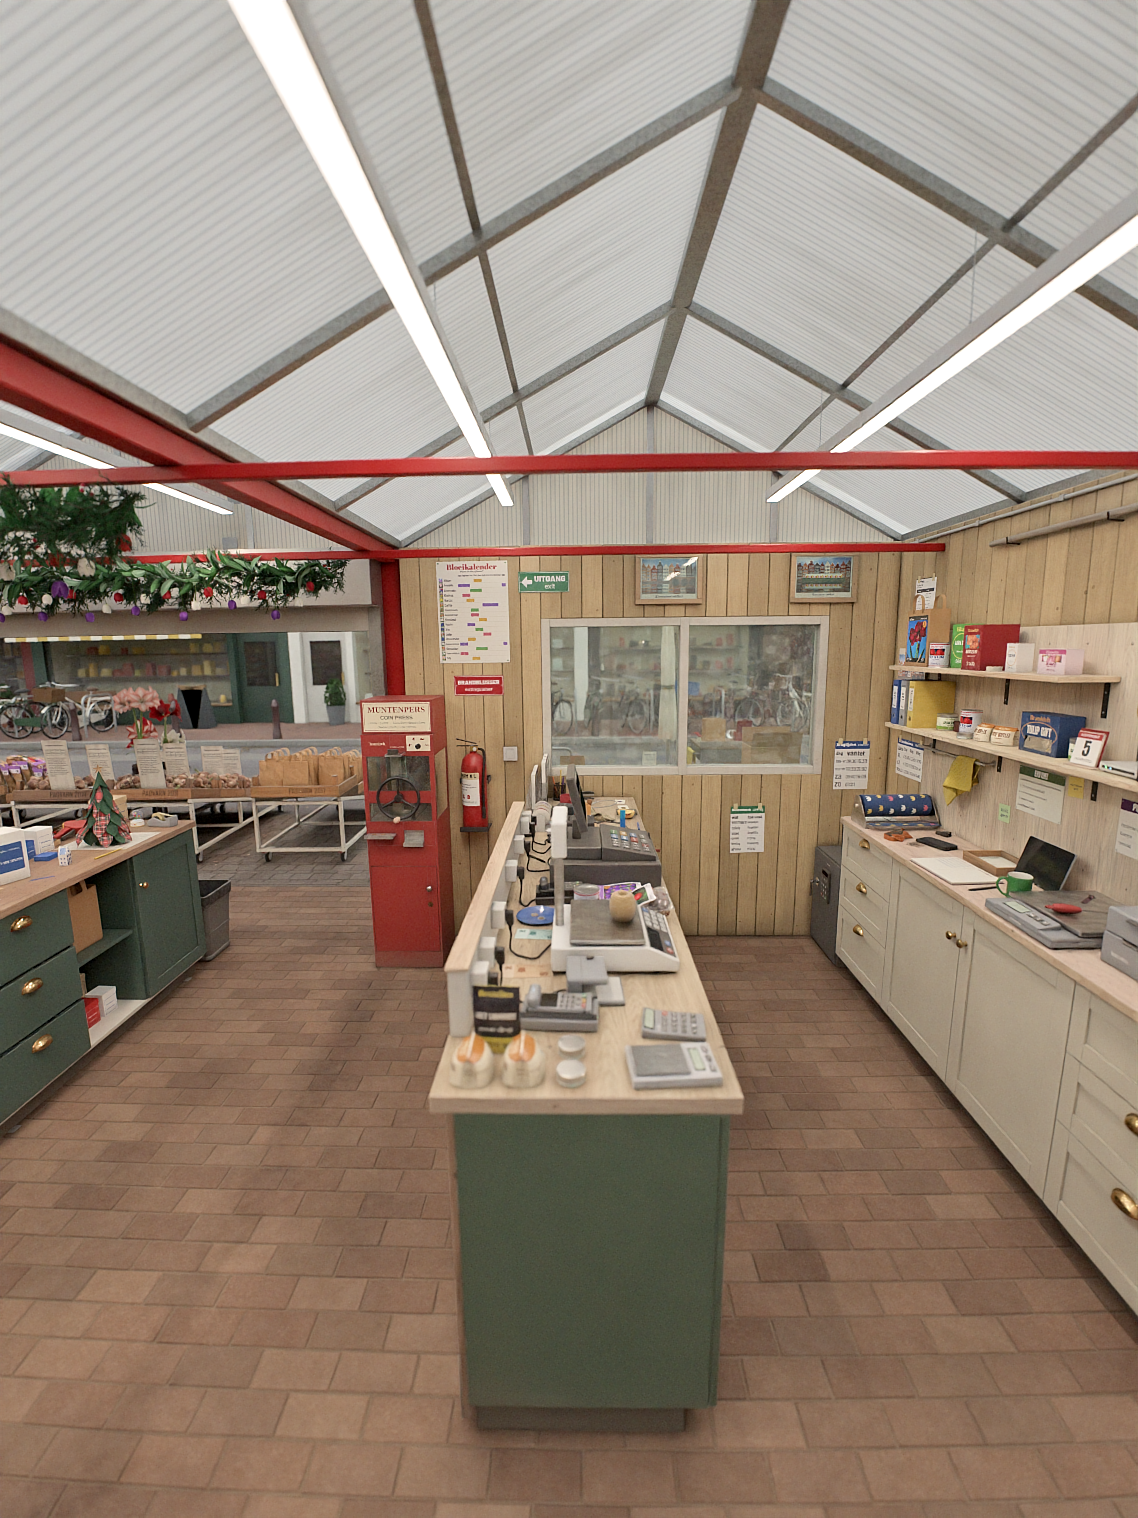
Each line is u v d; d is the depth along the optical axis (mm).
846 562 3791
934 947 2686
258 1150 2422
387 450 2643
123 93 952
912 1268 1919
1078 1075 1879
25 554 1765
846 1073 2827
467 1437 1512
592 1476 1433
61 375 1344
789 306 2400
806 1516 1353
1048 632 2562
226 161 1142
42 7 806
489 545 3948
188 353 1544
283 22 754
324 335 1704
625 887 2427
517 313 2162
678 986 1788
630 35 1327
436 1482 1424
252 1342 1729
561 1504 1386
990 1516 1339
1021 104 1356
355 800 8082
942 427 2635
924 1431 1502
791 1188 2225
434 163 1390
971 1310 1786
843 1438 1495
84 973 3237
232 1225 2096
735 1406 1569
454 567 3852
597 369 2988
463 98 1271
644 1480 1425
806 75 1535
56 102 916
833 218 1910
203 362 1601
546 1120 1360
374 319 1725
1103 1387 1577
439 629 3914
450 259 1666
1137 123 1276
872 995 3247
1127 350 1816
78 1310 1808
